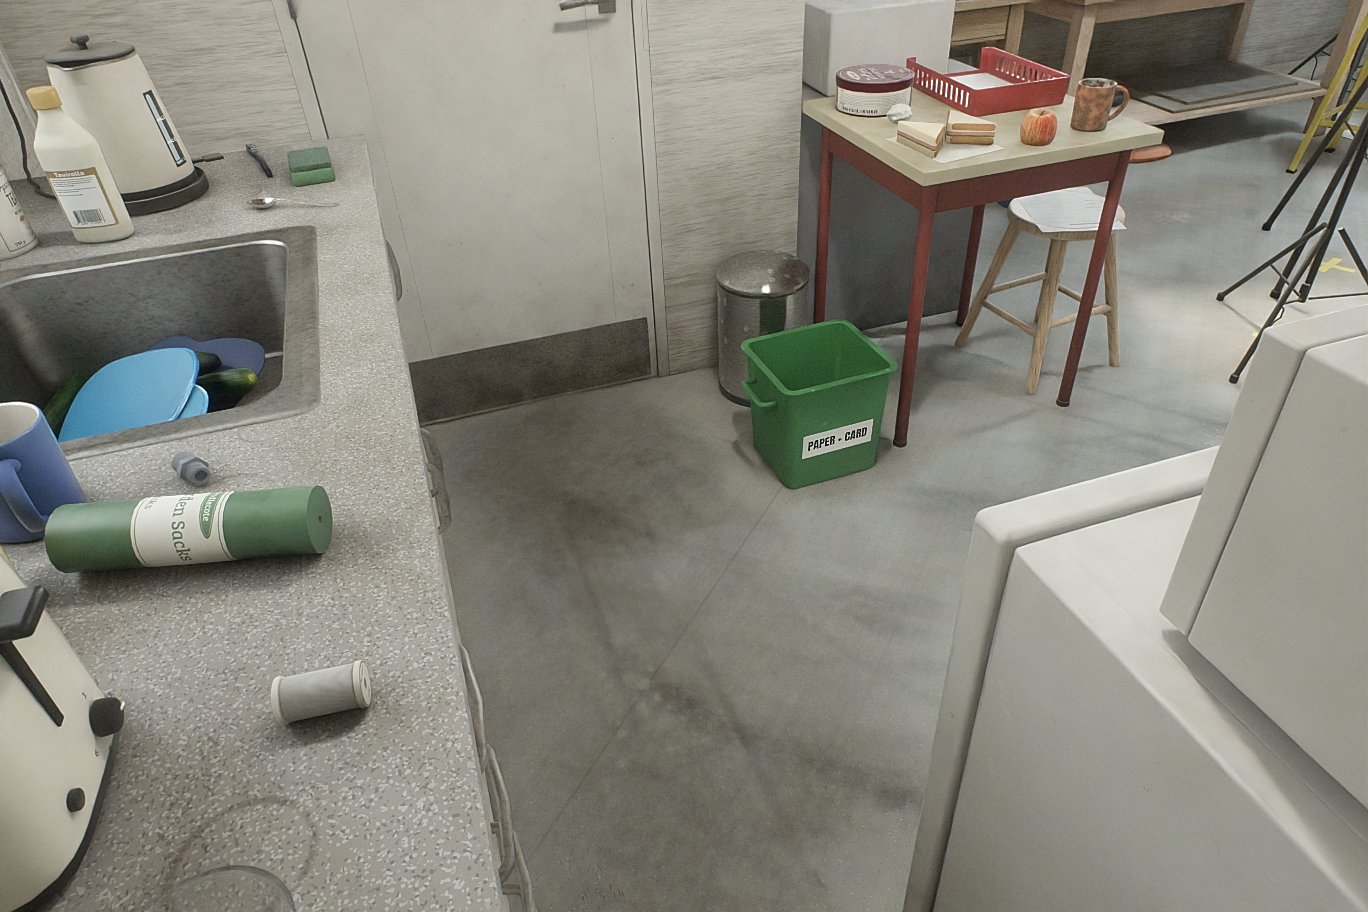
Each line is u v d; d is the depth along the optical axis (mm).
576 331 2526
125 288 1277
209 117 1960
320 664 657
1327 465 552
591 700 1751
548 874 1474
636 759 1640
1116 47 4317
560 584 2011
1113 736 737
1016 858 937
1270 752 634
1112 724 734
